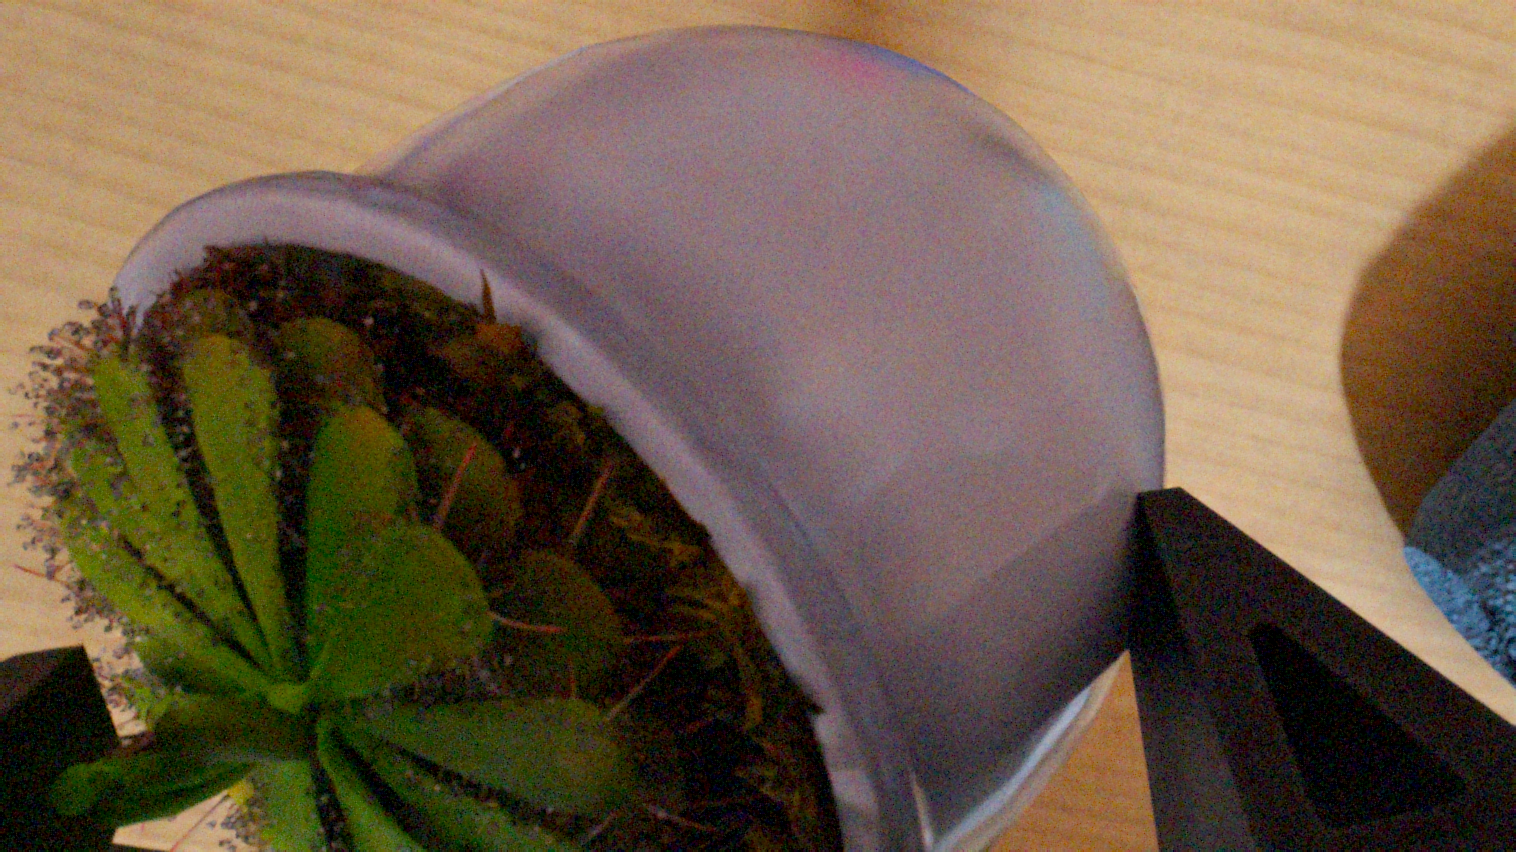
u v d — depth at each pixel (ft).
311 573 0.322
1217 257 1.411
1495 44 1.527
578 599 0.305
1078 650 0.380
